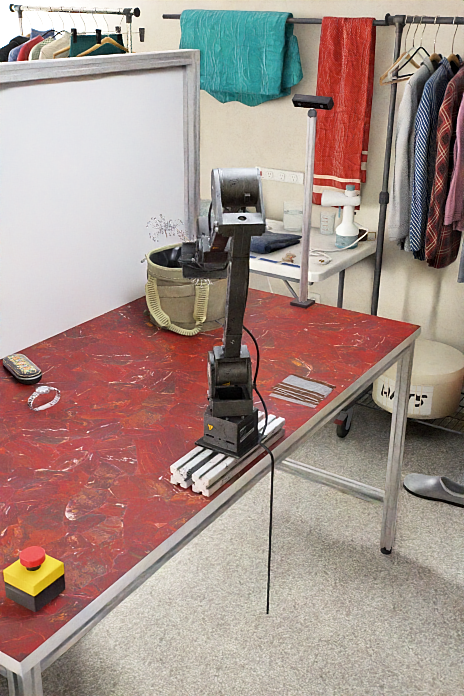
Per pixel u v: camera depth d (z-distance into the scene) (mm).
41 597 1304
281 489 3101
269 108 3754
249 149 3884
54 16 4285
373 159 3551
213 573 2648
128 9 3634
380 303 3759
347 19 3250
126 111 2396
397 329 2424
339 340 2341
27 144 2107
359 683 2237
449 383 3271
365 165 3432
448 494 3008
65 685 2220
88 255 2396
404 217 3059
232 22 3503
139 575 1448
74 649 2340
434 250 2983
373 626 2437
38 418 1893
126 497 1600
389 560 2721
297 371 2145
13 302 2188
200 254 1840
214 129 3957
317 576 2641
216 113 3922
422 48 3000
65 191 2259
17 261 2167
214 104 3912
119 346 2284
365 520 2925
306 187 2457
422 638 2396
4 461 1718
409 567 2689
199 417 1905
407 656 2330
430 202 2913
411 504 3021
